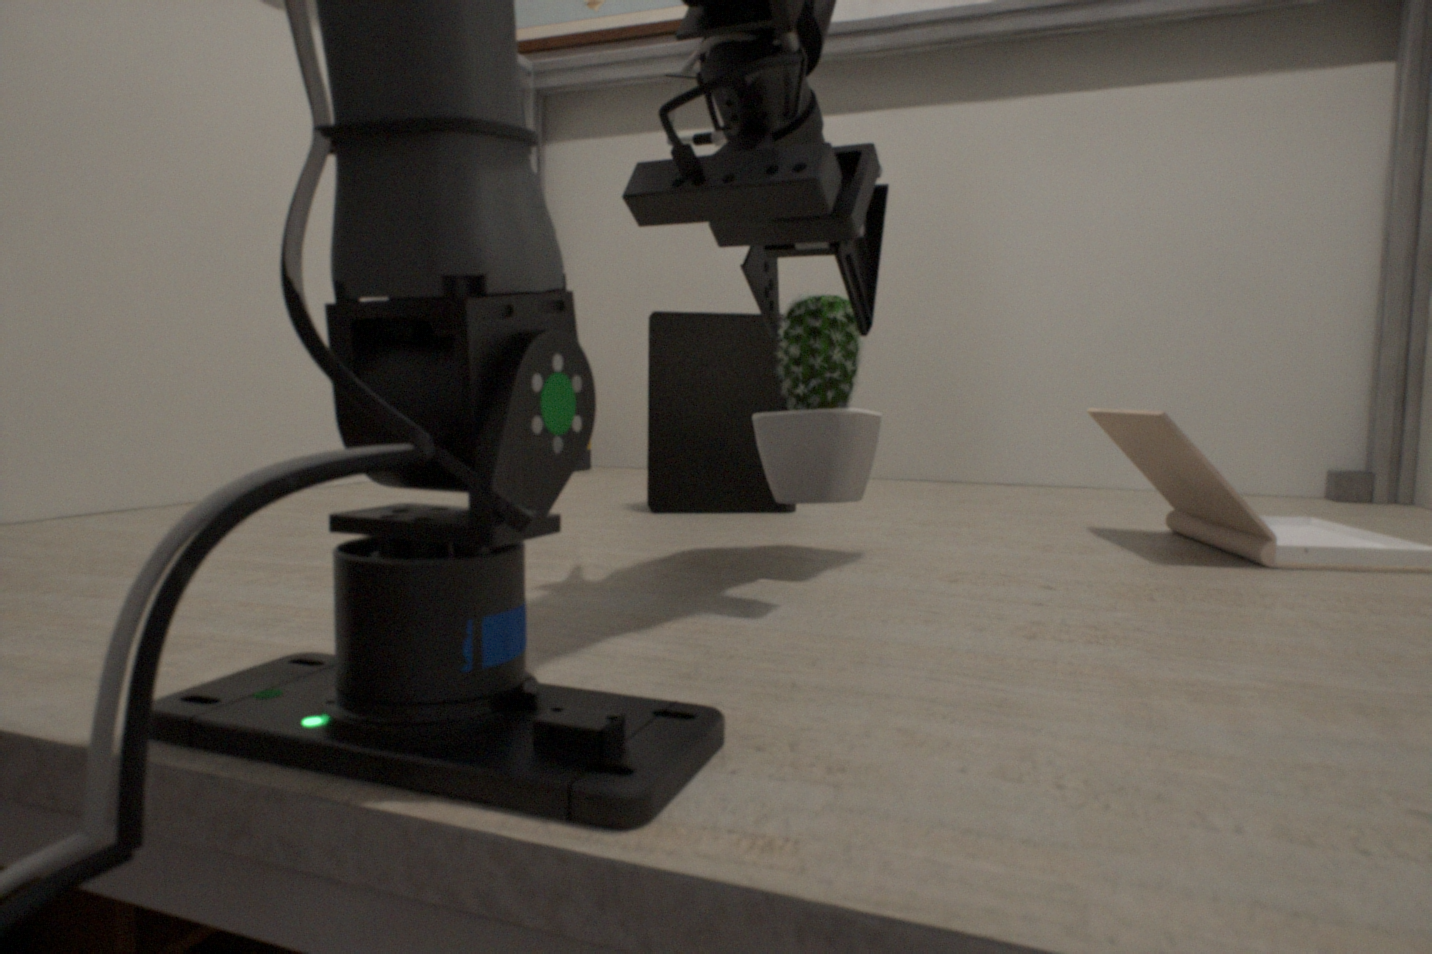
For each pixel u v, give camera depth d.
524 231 0.293
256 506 0.230
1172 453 0.693
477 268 0.275
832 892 0.216
